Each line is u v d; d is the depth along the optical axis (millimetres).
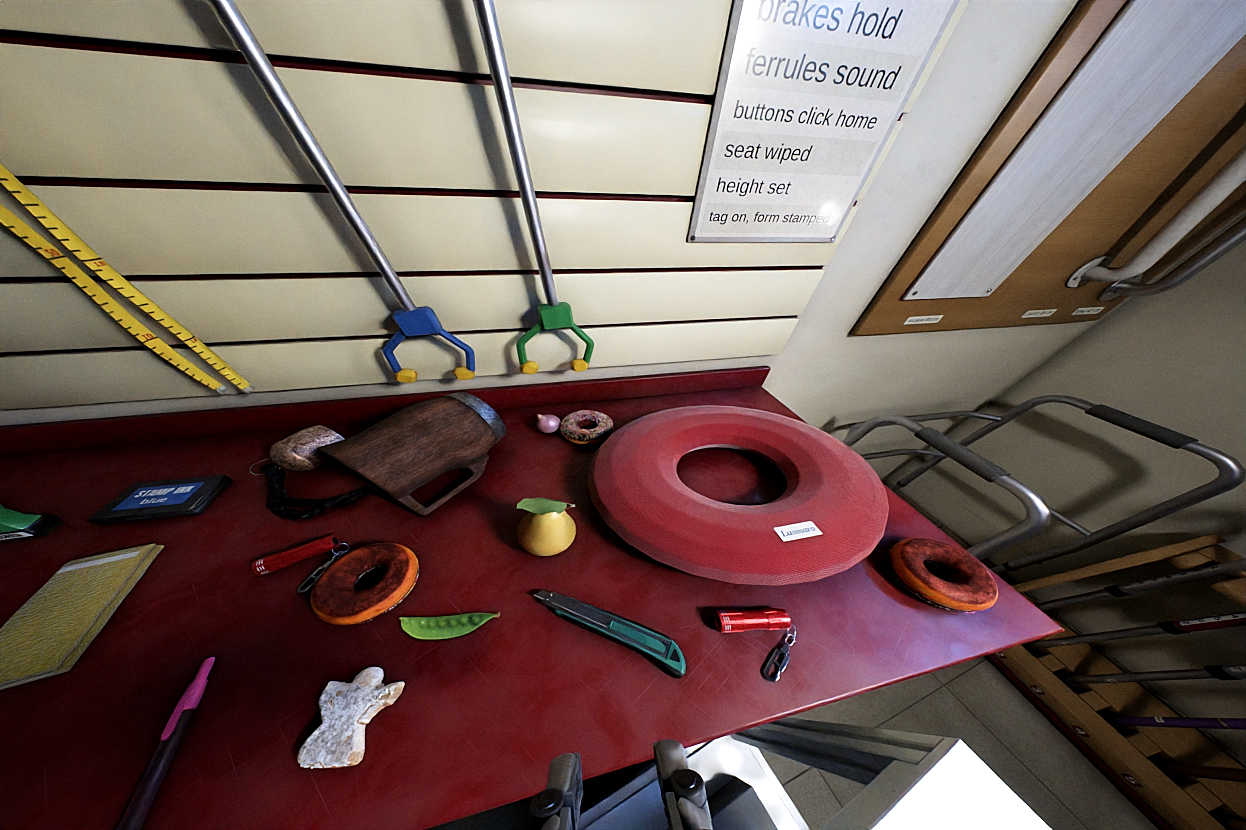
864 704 842
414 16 258
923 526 421
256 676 276
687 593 343
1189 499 672
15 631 285
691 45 299
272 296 387
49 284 338
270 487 417
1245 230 559
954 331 726
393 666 284
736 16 289
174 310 378
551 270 398
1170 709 794
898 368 792
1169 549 668
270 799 222
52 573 342
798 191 412
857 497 380
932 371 832
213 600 325
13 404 422
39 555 358
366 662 286
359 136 301
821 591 348
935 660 299
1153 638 814
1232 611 709
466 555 371
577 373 599
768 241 455
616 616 312
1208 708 757
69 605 304
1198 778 699
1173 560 662
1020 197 481
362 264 380
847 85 341
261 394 504
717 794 614
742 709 267
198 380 406
